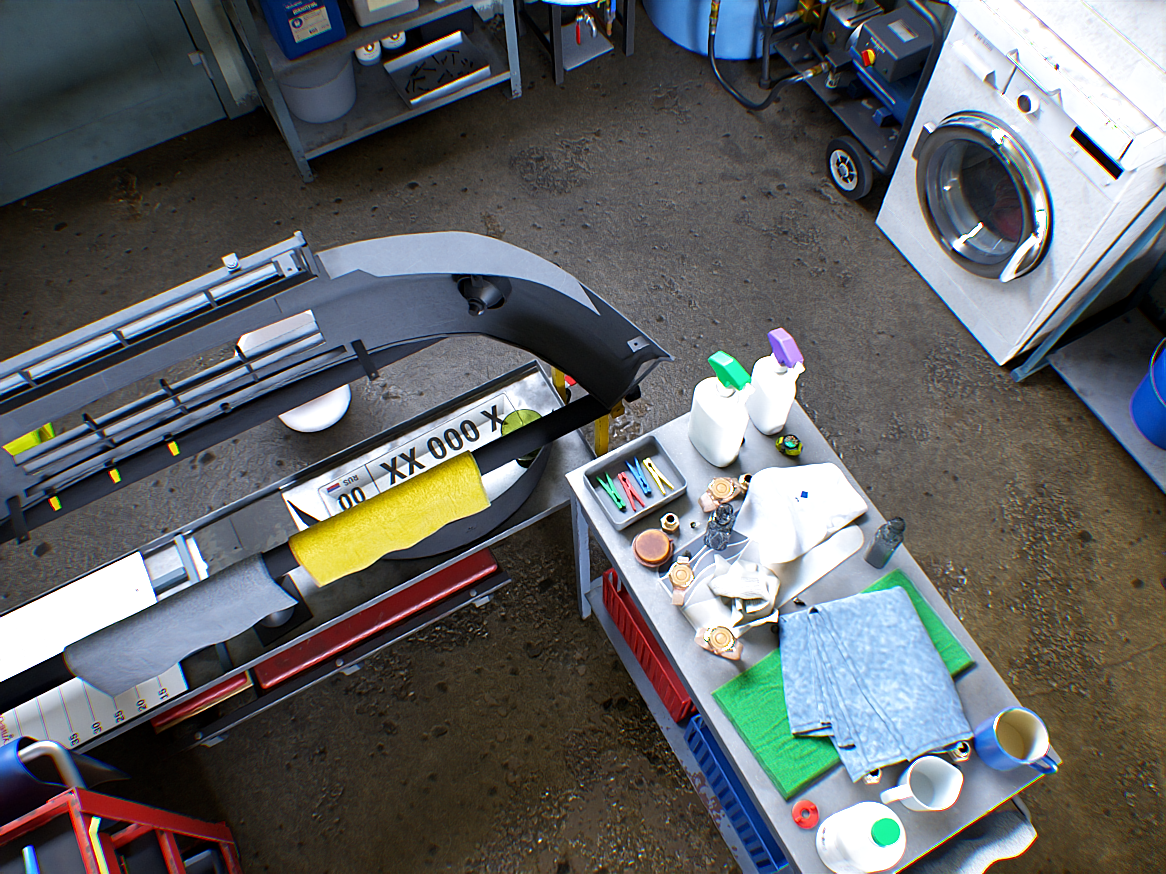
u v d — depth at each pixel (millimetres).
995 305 2656
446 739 2329
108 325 1555
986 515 2571
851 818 1275
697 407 1620
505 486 2305
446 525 2076
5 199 3083
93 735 2024
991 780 1466
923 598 1590
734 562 1589
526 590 2497
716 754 2096
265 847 2223
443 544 2160
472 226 3043
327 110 3045
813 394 2748
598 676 2393
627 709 2355
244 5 2527
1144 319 2714
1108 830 2209
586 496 1692
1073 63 2048
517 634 2445
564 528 2574
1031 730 1450
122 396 2780
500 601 2485
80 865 1454
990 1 2139
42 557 2557
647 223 3036
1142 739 2301
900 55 2692
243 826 2245
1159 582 2478
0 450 1744
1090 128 2036
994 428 2689
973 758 1481
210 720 2357
